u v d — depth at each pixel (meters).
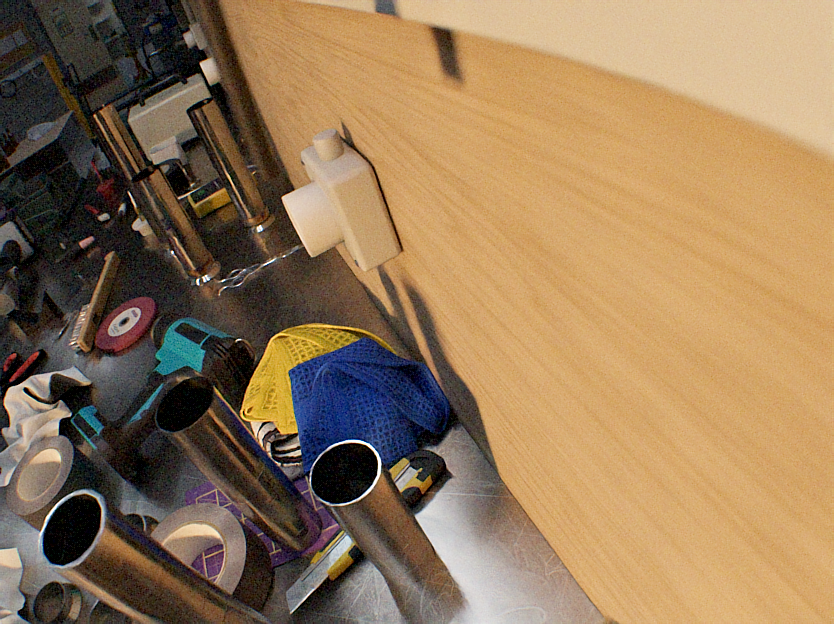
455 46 0.163
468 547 0.447
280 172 1.114
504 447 0.403
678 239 0.114
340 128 0.380
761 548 0.133
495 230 0.213
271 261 0.856
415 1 0.128
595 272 0.157
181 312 0.832
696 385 0.133
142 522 0.548
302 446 0.515
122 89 8.254
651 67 0.071
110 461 0.551
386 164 0.314
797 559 0.117
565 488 0.300
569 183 0.146
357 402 0.522
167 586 0.278
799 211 0.079
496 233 0.213
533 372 0.255
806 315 0.087
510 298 0.235
